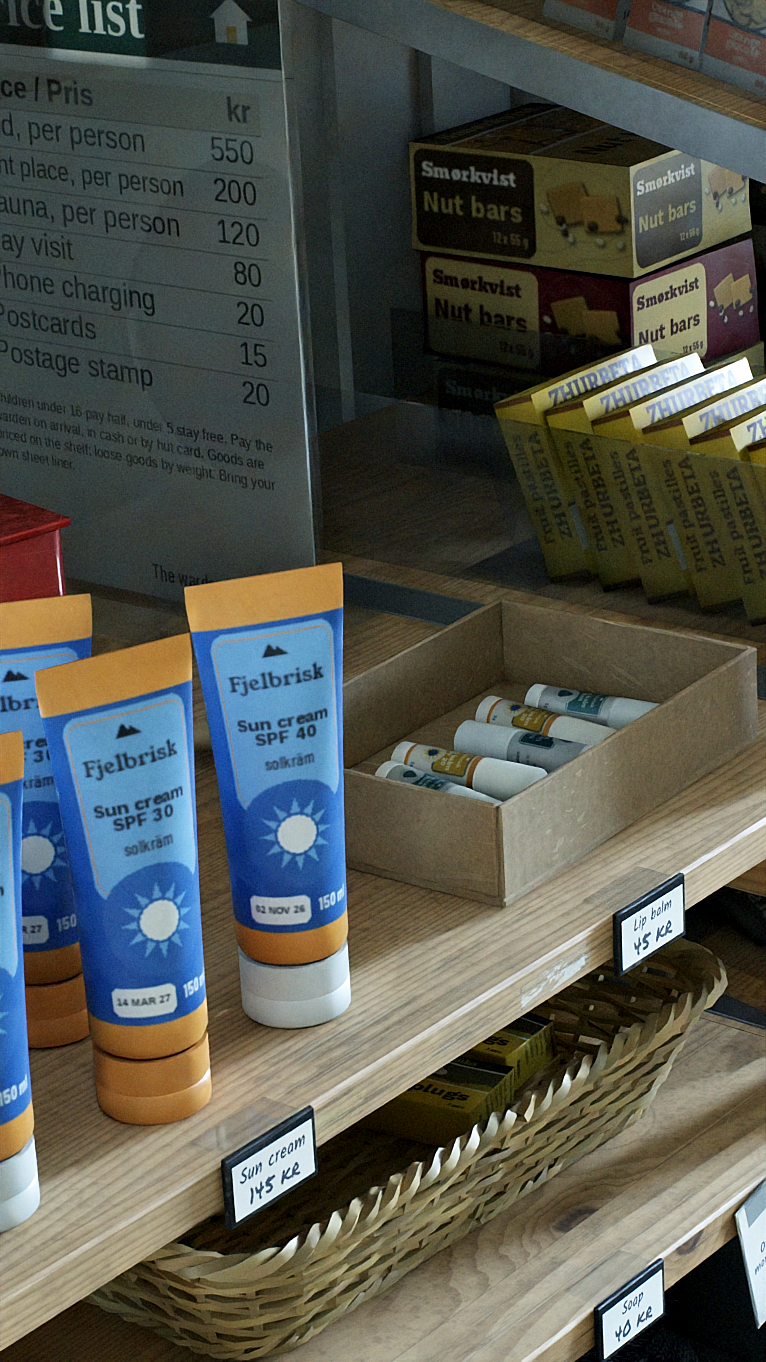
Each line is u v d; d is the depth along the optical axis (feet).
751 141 4.514
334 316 6.137
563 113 5.743
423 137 5.625
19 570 4.432
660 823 4.292
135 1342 4.168
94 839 3.493
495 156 5.496
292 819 3.720
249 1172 3.550
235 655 3.678
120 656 3.479
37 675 3.435
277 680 3.692
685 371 5.221
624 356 5.248
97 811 3.486
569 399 5.137
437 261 5.658
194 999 3.582
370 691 4.488
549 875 4.145
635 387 5.120
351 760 4.480
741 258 5.625
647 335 5.459
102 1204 3.456
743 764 4.460
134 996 3.546
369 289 6.165
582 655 4.656
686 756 4.377
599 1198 4.438
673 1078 4.741
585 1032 4.762
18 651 3.652
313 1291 4.069
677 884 4.125
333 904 3.771
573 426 5.055
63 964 3.756
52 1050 3.787
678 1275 4.336
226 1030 3.811
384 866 4.169
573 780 4.151
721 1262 4.901
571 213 5.436
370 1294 4.214
